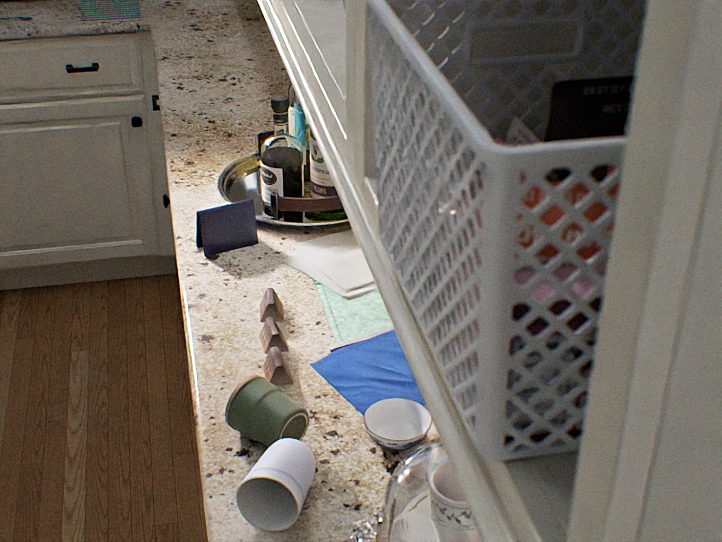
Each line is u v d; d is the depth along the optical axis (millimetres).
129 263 3605
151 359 3222
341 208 1975
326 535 1315
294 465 1319
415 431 1475
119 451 2856
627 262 451
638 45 1034
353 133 1050
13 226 3352
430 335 757
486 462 697
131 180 3359
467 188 600
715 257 434
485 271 587
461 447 731
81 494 2712
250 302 1778
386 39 761
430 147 678
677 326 450
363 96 982
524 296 591
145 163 3327
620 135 738
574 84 798
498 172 546
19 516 2644
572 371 630
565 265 653
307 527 1327
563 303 618
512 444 656
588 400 510
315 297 1791
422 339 827
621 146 541
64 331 3352
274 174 2011
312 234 1982
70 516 2644
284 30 1483
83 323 3392
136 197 3385
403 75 726
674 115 397
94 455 2842
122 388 3097
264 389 1439
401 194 787
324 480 1401
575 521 543
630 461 486
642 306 441
